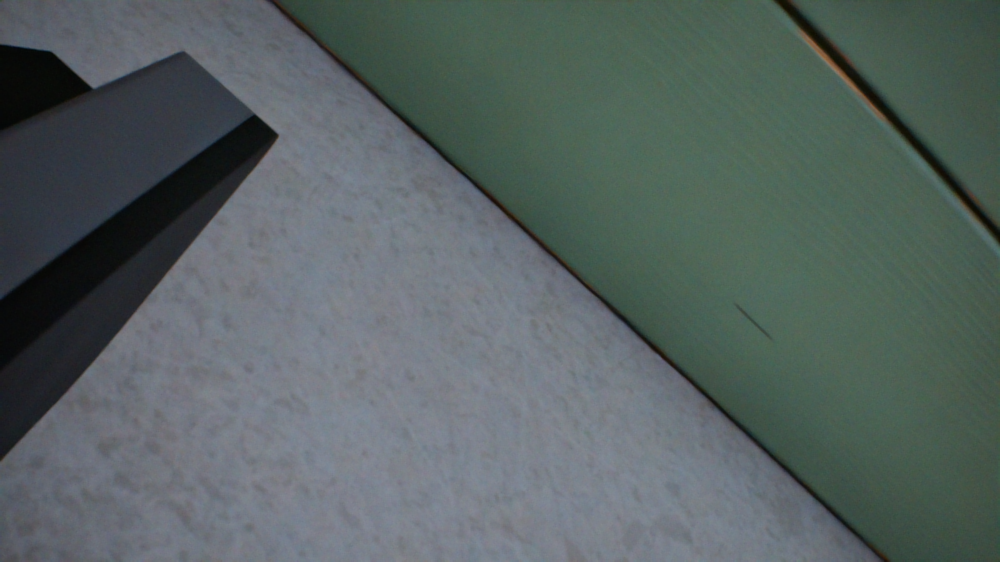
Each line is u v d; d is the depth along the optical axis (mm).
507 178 377
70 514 182
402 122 376
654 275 383
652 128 359
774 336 385
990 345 370
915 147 348
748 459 396
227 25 334
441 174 371
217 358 235
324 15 362
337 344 269
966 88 332
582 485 305
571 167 371
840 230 362
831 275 370
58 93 50
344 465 242
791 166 355
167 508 199
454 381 295
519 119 366
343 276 290
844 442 399
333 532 226
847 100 342
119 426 203
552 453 305
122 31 291
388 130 365
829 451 402
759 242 370
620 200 373
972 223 352
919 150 351
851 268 368
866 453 400
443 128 373
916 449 395
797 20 340
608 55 350
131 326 223
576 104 360
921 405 386
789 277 374
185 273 246
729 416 409
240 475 218
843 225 361
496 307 338
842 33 333
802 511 400
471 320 322
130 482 196
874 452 399
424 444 267
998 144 338
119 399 208
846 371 386
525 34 353
